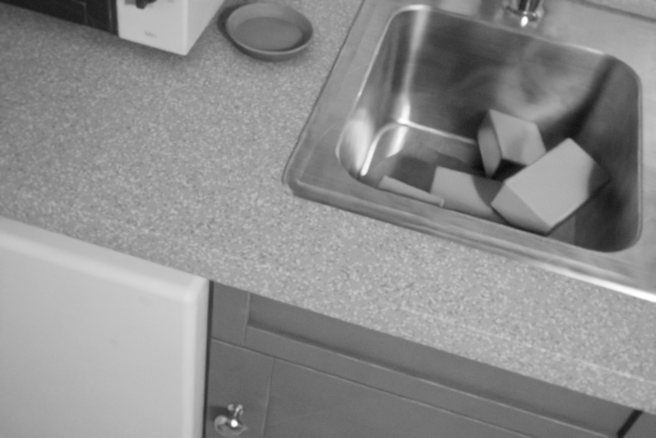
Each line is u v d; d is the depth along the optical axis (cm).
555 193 88.8
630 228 81.9
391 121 111.8
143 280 76.7
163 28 83.7
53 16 86.2
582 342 68.9
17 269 80.0
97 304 80.5
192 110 82.5
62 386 93.8
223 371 90.3
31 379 94.6
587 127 105.4
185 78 85.8
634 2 106.2
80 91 82.2
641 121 91.1
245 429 97.7
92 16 84.8
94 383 91.4
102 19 84.7
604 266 74.9
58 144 76.6
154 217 72.0
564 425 80.7
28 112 79.1
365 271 71.0
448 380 82.0
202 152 78.5
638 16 107.0
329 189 77.0
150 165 76.4
